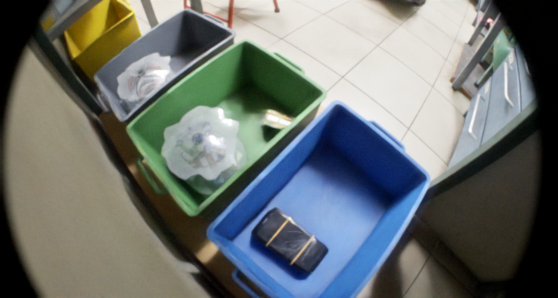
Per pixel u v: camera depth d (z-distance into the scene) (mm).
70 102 526
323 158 640
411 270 633
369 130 504
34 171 181
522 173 274
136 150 657
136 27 737
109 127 692
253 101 712
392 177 547
